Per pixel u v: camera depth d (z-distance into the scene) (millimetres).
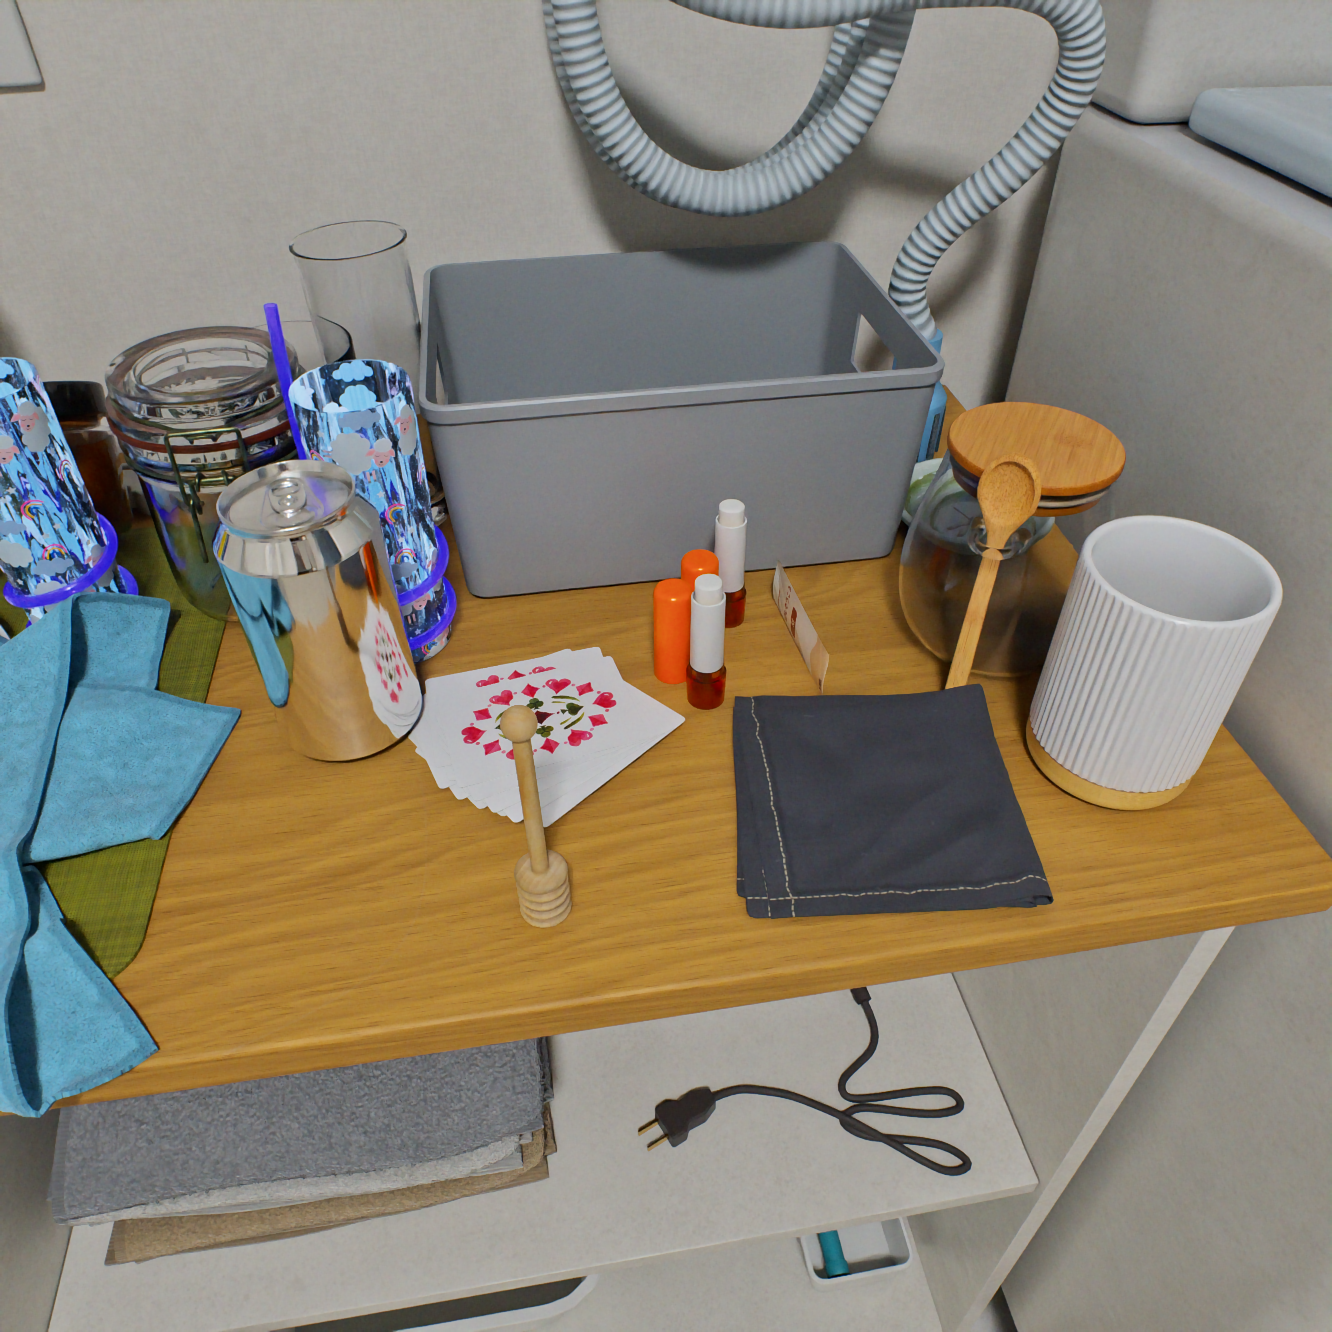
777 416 498
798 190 546
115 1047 353
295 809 439
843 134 527
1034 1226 722
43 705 458
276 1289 631
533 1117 607
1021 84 625
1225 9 499
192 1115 588
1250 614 400
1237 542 404
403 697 452
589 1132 707
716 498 526
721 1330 920
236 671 507
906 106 623
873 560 577
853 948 386
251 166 584
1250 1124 508
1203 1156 551
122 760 451
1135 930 403
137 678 496
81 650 493
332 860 418
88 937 388
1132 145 521
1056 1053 637
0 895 384
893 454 525
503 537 521
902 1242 935
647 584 561
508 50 568
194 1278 636
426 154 596
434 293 600
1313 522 424
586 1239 654
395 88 571
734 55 589
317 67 558
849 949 386
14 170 564
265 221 605
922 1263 960
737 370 673
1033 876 401
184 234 602
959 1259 856
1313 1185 466
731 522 491
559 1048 754
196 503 460
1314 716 436
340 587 396
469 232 629
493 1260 645
